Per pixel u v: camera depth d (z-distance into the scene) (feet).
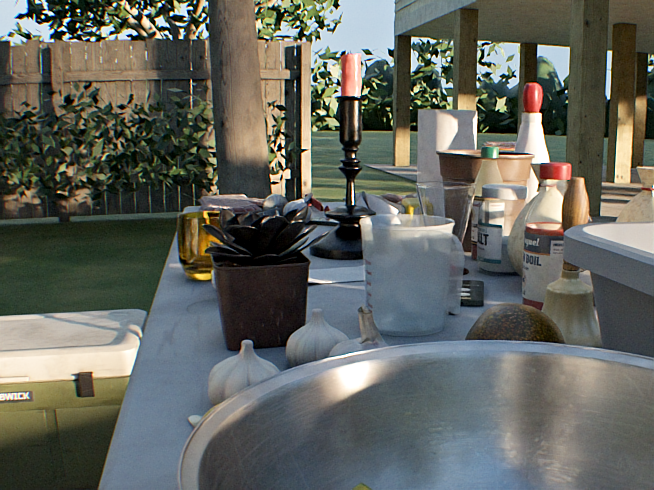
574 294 2.284
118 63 21.625
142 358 2.084
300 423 1.005
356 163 3.713
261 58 23.052
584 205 2.257
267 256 2.119
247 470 0.890
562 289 2.295
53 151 21.567
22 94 20.837
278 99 23.518
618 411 1.110
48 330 6.101
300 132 23.980
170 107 22.464
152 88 22.151
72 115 21.493
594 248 1.676
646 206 3.025
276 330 2.215
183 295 2.845
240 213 4.923
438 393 1.145
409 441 1.128
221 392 1.696
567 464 1.136
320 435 1.034
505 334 1.708
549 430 1.151
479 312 2.703
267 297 2.173
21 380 5.410
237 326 2.164
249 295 2.150
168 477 1.387
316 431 1.029
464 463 1.148
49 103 21.204
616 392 1.112
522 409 1.159
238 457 0.873
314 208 5.654
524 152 4.199
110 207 22.530
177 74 22.188
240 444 0.883
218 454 0.820
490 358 1.156
